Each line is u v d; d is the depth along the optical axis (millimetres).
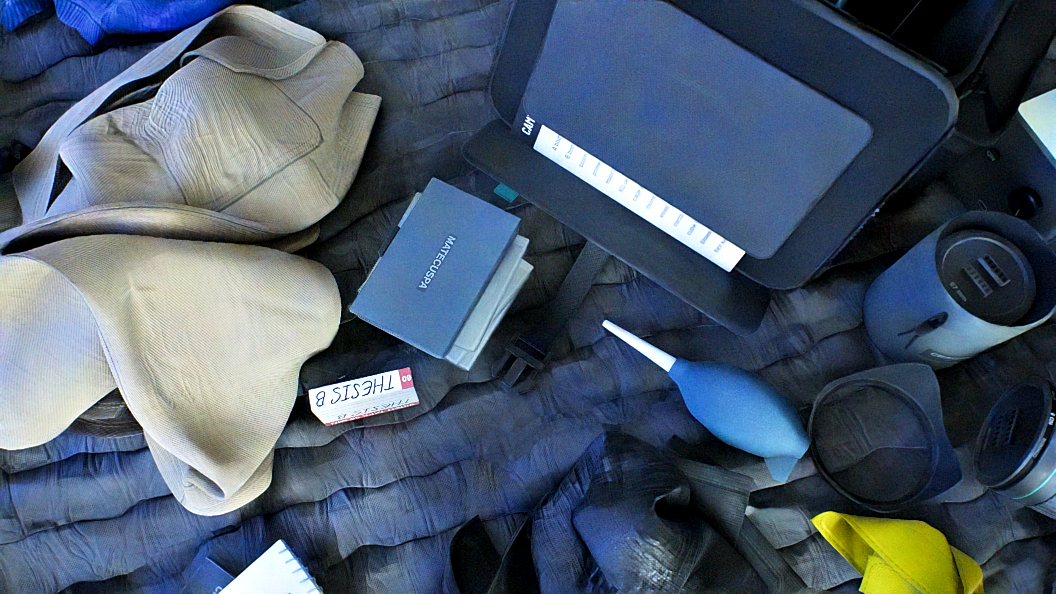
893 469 568
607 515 460
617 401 582
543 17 549
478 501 554
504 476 562
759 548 542
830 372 595
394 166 649
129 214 477
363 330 596
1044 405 500
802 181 525
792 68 484
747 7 476
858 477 565
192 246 492
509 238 555
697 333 602
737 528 528
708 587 484
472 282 543
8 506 534
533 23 556
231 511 545
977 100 529
